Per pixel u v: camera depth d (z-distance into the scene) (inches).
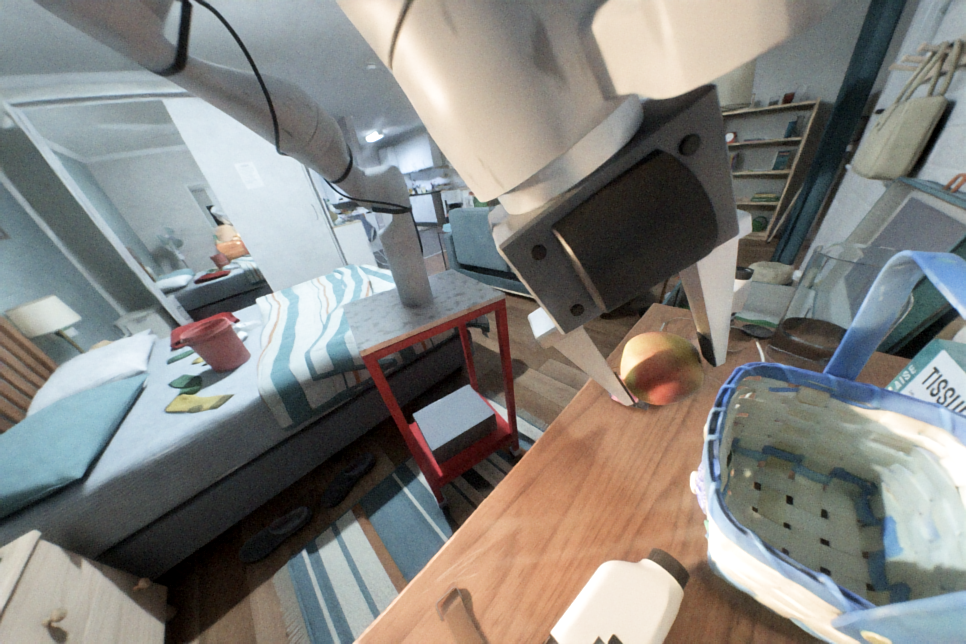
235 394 36.76
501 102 2.63
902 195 22.96
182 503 32.96
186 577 35.58
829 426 8.14
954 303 3.97
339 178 17.75
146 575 31.23
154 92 65.65
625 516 9.55
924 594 5.22
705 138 3.03
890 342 16.40
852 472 8.06
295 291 72.93
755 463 10.01
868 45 43.62
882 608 3.58
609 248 3.22
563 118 2.65
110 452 29.89
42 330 47.86
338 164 16.53
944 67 22.39
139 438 31.43
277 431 37.97
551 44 2.28
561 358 66.65
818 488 8.72
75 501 25.02
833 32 82.02
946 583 5.00
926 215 18.67
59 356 54.66
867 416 7.40
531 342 74.51
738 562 6.13
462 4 2.17
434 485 34.61
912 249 18.57
